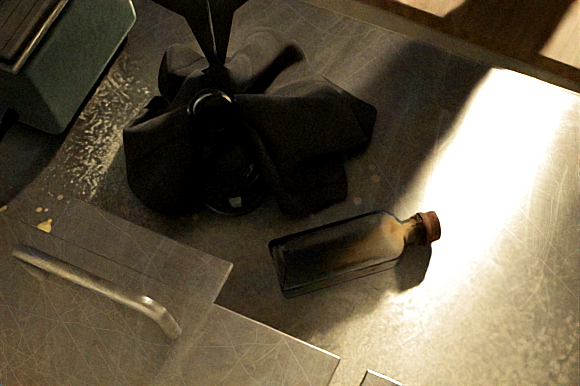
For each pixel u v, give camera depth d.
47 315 0.304
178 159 0.467
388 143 0.527
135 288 0.306
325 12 0.569
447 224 0.504
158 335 0.298
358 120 0.529
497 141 0.524
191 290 0.305
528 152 0.519
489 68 0.544
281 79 0.531
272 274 0.498
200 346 0.296
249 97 0.451
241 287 0.496
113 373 0.294
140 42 0.568
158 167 0.480
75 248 0.313
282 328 0.485
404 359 0.474
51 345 0.299
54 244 0.314
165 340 0.298
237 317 0.299
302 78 0.523
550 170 0.514
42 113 0.498
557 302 0.482
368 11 0.645
